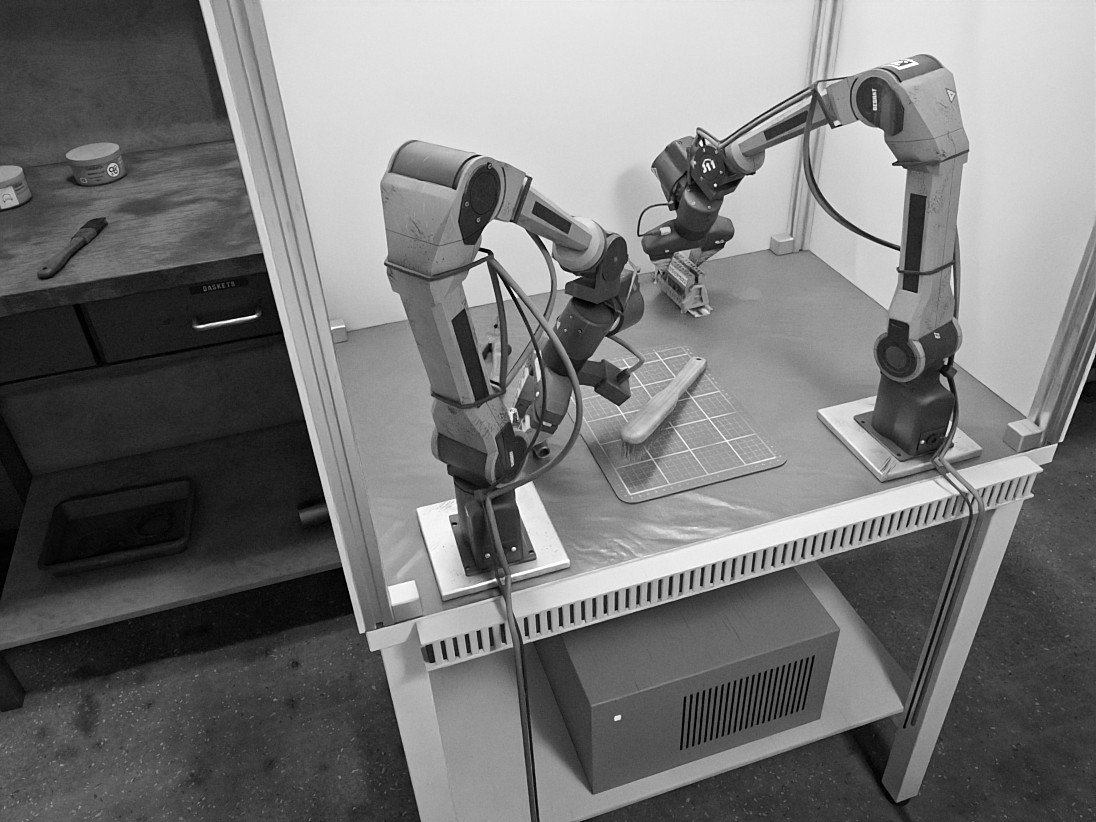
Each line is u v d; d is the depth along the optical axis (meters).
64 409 2.061
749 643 1.302
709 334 1.325
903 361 1.010
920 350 0.991
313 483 2.064
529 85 1.253
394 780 1.645
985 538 1.176
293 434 2.220
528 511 1.013
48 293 1.349
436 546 0.974
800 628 1.320
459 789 1.374
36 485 2.100
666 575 0.946
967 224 1.158
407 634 0.916
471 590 0.927
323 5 1.116
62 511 1.972
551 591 0.934
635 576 0.946
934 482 1.046
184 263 1.390
